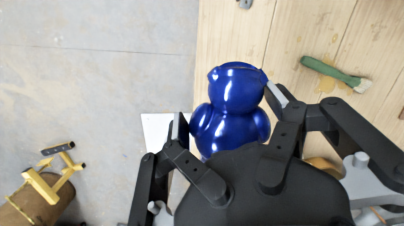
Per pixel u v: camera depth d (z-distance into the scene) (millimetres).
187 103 1394
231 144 150
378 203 76
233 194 89
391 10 314
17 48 1279
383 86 372
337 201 72
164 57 1250
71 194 1846
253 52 357
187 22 1146
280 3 318
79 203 2001
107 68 1307
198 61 370
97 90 1388
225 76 139
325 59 355
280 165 83
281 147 94
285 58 359
